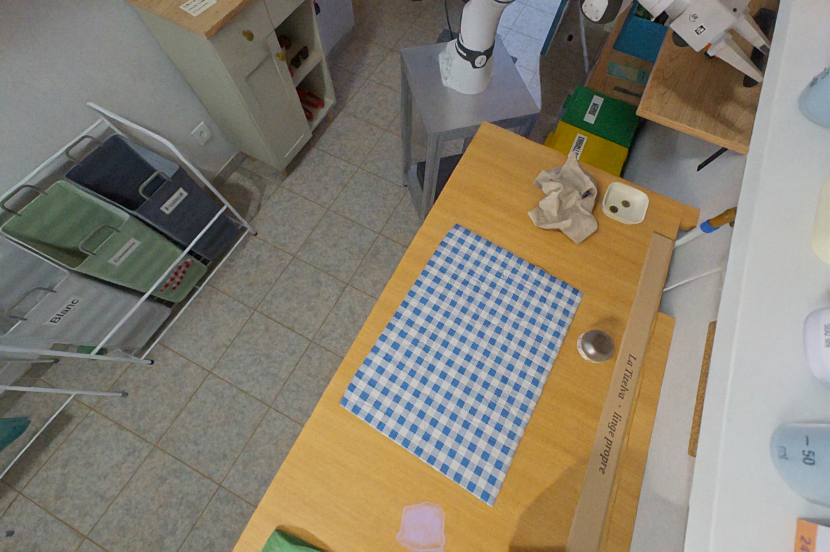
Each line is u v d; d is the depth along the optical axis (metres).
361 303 1.655
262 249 1.729
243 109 1.403
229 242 1.644
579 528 0.609
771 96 0.418
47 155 1.148
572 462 0.647
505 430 0.655
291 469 0.615
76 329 1.150
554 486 0.630
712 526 0.245
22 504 1.297
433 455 0.631
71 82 1.121
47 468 1.342
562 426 0.669
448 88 1.120
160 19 1.150
